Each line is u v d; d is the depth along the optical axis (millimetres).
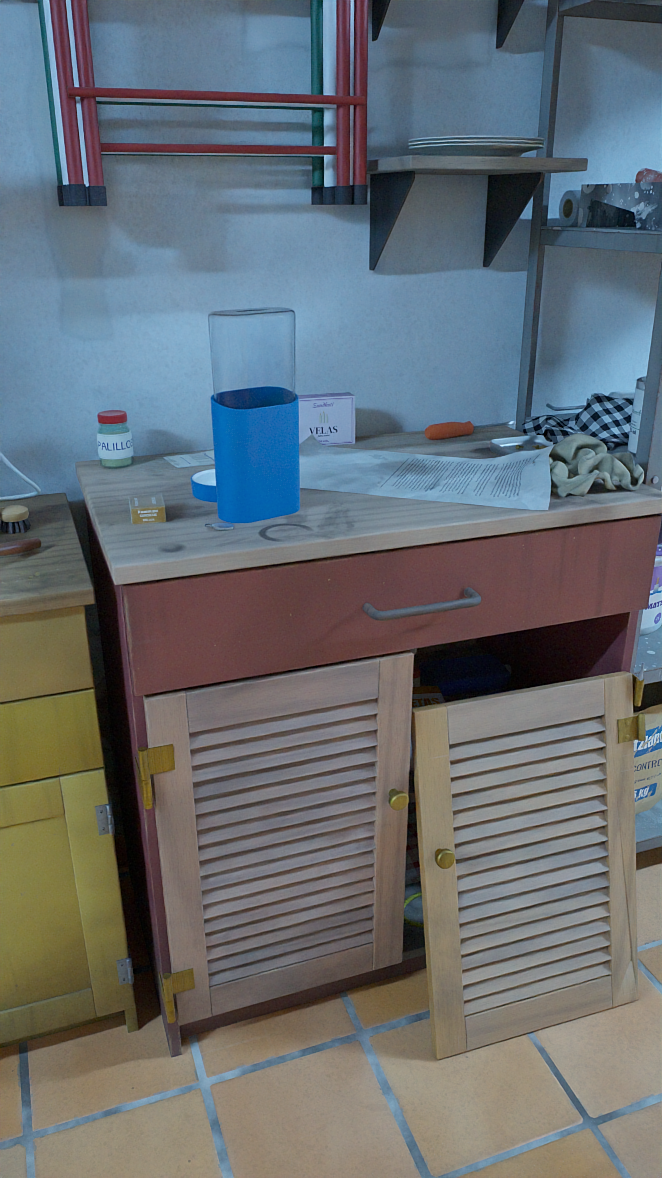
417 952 1516
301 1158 1267
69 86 1180
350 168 1385
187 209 1407
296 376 1569
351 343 1580
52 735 1190
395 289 1570
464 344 1654
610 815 1437
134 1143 1287
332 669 1211
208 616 1120
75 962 1351
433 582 1215
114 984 1386
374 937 1434
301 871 1338
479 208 1565
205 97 1233
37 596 1098
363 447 1551
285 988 1410
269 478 1180
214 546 1106
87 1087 1370
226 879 1291
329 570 1153
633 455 1453
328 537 1134
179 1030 1401
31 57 1261
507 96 1507
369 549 1155
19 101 1276
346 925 1414
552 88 1501
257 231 1455
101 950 1353
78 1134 1300
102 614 1468
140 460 1478
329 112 1345
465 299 1621
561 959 1463
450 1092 1361
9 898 1269
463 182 1538
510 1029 1440
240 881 1298
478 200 1559
